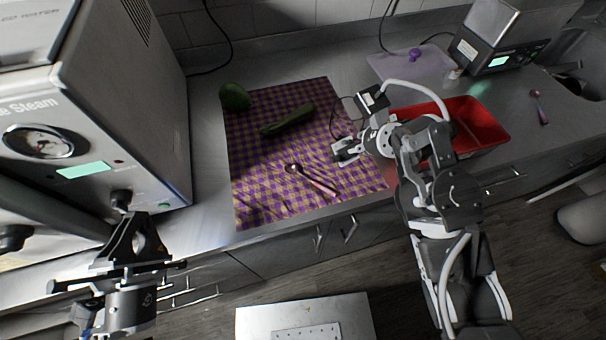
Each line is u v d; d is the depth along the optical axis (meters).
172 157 0.441
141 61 0.408
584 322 1.133
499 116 0.645
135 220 0.319
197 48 0.712
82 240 0.385
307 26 0.761
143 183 0.376
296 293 1.206
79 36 0.258
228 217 0.490
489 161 0.566
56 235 0.350
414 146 0.280
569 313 1.154
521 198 1.489
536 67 0.764
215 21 0.652
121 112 0.306
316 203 0.506
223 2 0.637
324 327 0.732
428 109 0.587
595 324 1.128
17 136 0.246
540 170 0.903
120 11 0.374
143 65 0.413
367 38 0.847
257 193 0.518
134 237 0.467
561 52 0.975
